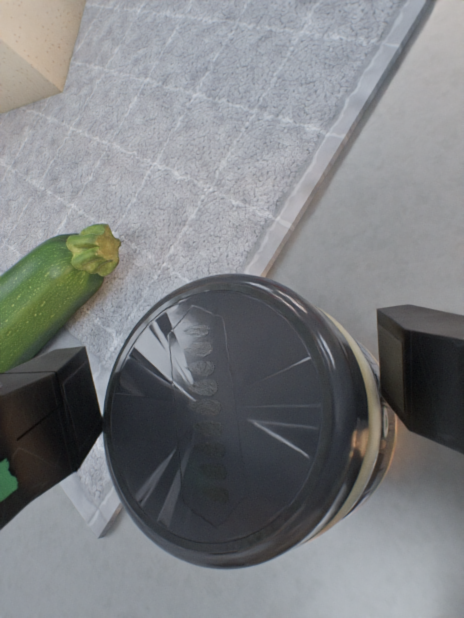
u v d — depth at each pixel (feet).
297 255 0.575
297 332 0.318
